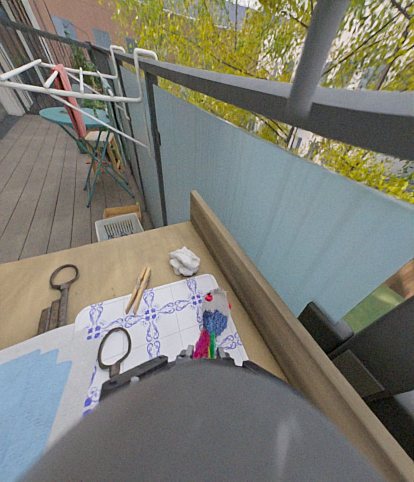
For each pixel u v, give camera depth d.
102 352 0.213
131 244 0.346
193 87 0.345
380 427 0.141
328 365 0.164
